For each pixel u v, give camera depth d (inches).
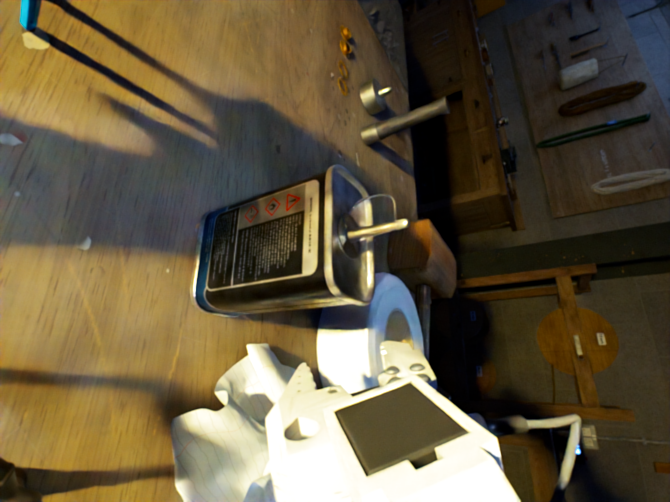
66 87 6.77
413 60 131.01
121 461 6.45
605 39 118.01
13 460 5.18
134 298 7.22
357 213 7.77
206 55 10.26
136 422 6.80
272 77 13.06
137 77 8.16
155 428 7.10
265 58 12.89
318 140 15.28
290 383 6.57
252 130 11.51
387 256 19.71
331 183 6.69
